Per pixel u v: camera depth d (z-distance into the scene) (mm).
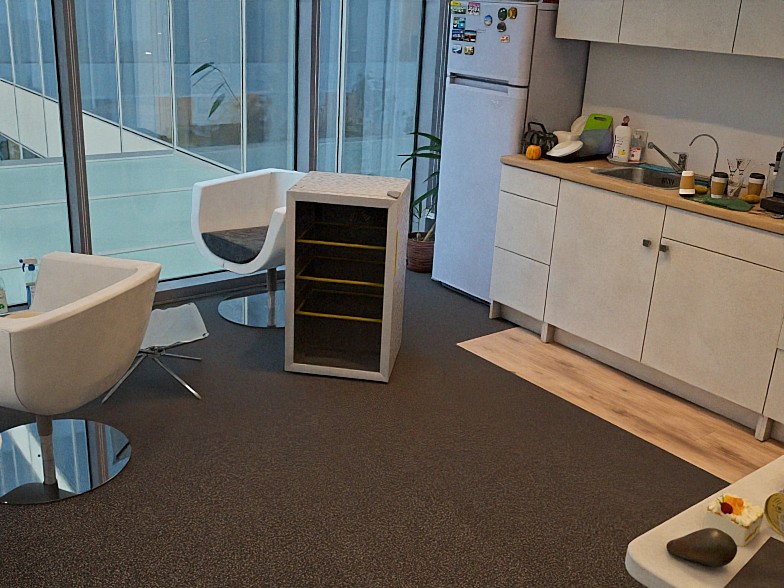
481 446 3263
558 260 4098
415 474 3044
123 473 2945
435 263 5022
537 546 2676
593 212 3877
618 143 4230
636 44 3886
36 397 2539
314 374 3800
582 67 4494
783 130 3719
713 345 3497
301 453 3140
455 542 2673
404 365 3947
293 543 2623
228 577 2454
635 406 3668
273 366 3857
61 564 2467
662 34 3770
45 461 2970
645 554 1465
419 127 5457
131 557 2515
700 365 3563
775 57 3384
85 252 4189
